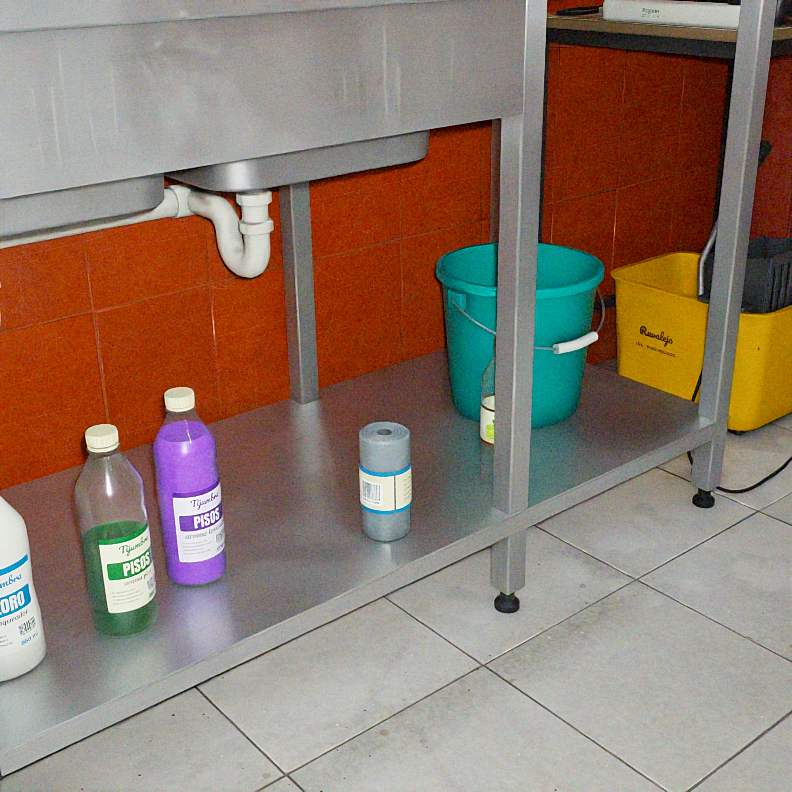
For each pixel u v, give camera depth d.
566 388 1.791
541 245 1.907
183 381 1.809
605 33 1.894
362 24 1.134
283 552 1.457
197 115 1.045
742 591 1.656
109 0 0.930
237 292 1.824
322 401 1.915
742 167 1.651
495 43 1.258
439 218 2.064
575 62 2.173
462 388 1.820
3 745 1.121
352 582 1.388
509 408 1.478
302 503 1.579
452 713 1.411
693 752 1.338
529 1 1.271
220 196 1.596
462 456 1.710
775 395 2.142
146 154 1.023
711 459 1.845
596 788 1.285
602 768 1.315
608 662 1.503
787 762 1.320
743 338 2.049
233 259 1.568
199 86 1.037
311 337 1.870
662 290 2.153
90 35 0.956
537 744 1.355
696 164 2.527
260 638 1.298
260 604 1.346
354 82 1.149
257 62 1.069
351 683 1.470
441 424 1.820
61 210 1.123
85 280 1.643
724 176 1.679
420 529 1.507
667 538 1.800
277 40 1.076
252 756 1.344
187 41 1.015
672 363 2.202
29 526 1.531
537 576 1.702
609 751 1.345
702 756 1.332
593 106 2.244
